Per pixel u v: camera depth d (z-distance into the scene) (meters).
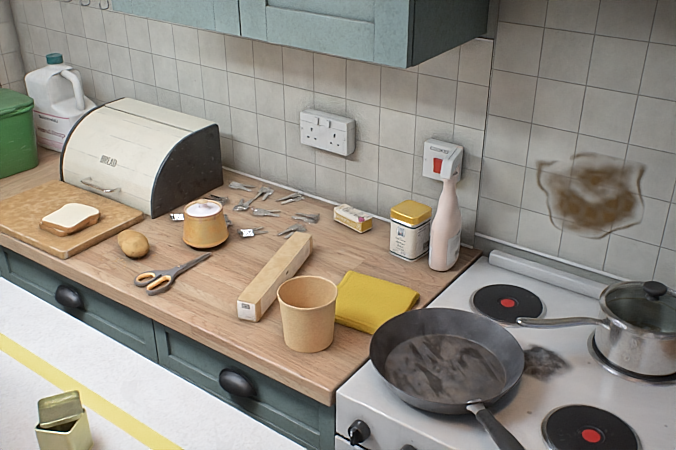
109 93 2.396
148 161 1.928
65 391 1.423
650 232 1.521
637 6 1.368
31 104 2.126
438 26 1.387
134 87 2.310
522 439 1.244
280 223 1.906
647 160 1.467
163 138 1.960
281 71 1.932
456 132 1.695
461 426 1.270
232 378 1.528
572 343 1.473
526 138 1.599
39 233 1.815
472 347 1.440
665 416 1.294
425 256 1.761
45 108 2.253
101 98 2.432
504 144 1.635
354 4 1.358
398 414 1.296
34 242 1.791
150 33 2.170
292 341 1.437
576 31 1.449
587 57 1.456
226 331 1.502
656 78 1.397
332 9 1.390
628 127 1.463
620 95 1.448
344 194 1.971
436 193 1.794
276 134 2.031
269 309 1.569
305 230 1.869
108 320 1.781
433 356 1.415
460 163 1.711
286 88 1.945
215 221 1.757
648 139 1.450
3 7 2.506
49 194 2.005
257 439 1.311
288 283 1.466
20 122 2.122
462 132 1.686
